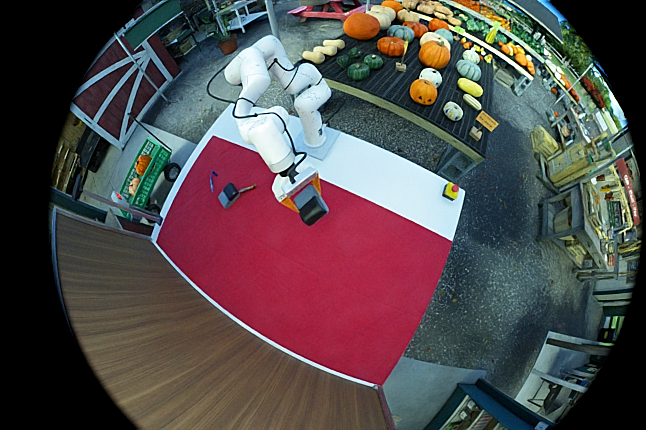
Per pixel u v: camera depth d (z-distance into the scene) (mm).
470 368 1372
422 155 1920
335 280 813
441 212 893
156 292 498
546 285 1564
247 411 286
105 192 1801
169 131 2047
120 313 243
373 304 790
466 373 1354
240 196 897
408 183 924
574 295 1474
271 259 828
